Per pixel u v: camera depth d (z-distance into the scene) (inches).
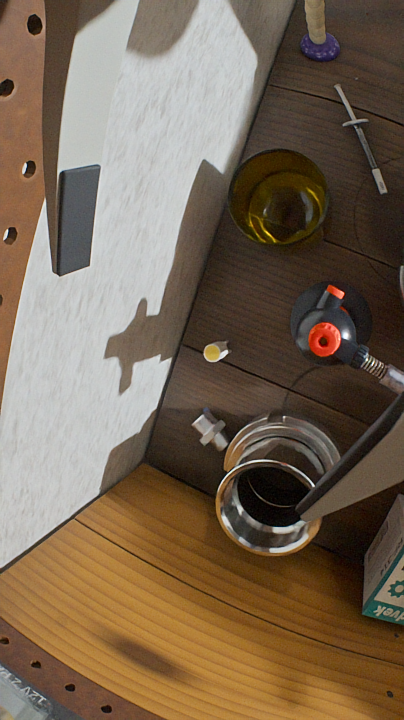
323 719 7.65
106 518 13.83
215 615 11.03
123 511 14.51
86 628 9.21
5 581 9.64
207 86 10.02
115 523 13.74
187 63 8.55
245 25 9.81
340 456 13.66
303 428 13.72
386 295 13.38
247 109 13.26
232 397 16.17
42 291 7.96
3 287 5.64
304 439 13.40
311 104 12.89
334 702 8.24
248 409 16.01
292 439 13.54
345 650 10.42
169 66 8.00
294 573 13.84
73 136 3.29
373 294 13.55
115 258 9.99
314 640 10.75
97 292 9.88
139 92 7.66
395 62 11.07
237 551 14.27
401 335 13.42
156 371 15.85
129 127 8.04
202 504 16.50
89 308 9.85
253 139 14.01
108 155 7.90
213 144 12.14
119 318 11.46
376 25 10.95
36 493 10.78
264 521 13.54
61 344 9.35
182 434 17.26
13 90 3.95
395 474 2.26
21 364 8.25
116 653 8.73
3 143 4.36
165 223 11.61
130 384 14.03
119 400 13.70
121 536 13.21
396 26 10.72
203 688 8.29
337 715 7.81
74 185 3.64
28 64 3.87
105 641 9.00
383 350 13.75
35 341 8.40
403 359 13.53
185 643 9.71
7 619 8.45
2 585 9.45
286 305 14.78
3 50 3.40
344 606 12.54
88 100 3.09
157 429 17.66
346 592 13.33
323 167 13.31
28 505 10.58
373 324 13.73
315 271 14.17
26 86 4.10
